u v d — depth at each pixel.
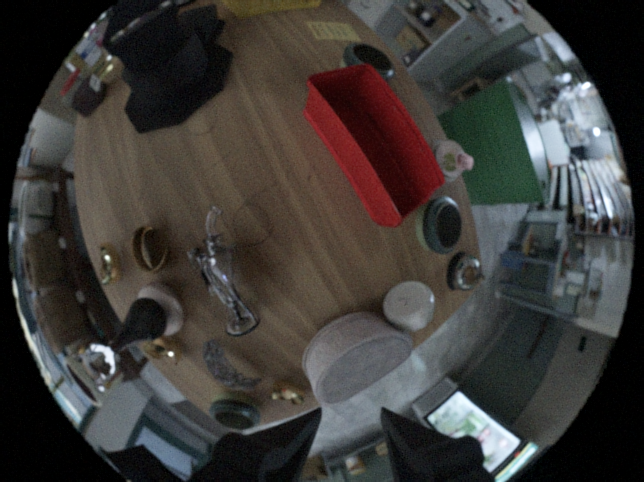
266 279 0.231
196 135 0.192
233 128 0.205
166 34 0.072
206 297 0.213
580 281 0.598
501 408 0.857
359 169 0.206
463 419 0.923
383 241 0.267
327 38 0.217
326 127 0.203
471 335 1.622
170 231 0.195
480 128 0.443
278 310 0.238
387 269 0.272
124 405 0.429
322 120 0.199
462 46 0.602
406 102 0.263
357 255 0.258
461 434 0.812
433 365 1.473
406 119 0.189
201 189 0.203
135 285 0.181
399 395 1.402
